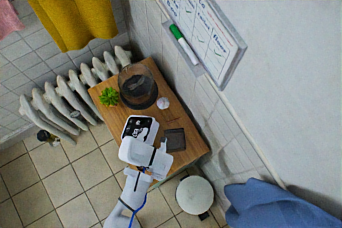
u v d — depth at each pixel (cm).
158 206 194.8
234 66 62.7
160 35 108.5
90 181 198.6
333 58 37.6
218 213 194.0
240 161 98.9
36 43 129.9
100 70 148.2
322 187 57.4
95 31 128.6
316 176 57.3
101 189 197.4
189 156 123.6
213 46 67.6
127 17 148.3
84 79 148.8
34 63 141.4
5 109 162.9
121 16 145.9
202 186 169.5
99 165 201.4
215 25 61.1
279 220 65.8
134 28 146.6
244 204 97.4
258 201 73.0
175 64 110.5
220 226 192.0
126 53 152.0
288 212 63.0
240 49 55.6
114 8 137.7
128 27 157.5
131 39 169.8
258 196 73.8
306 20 38.4
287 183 72.1
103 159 202.5
